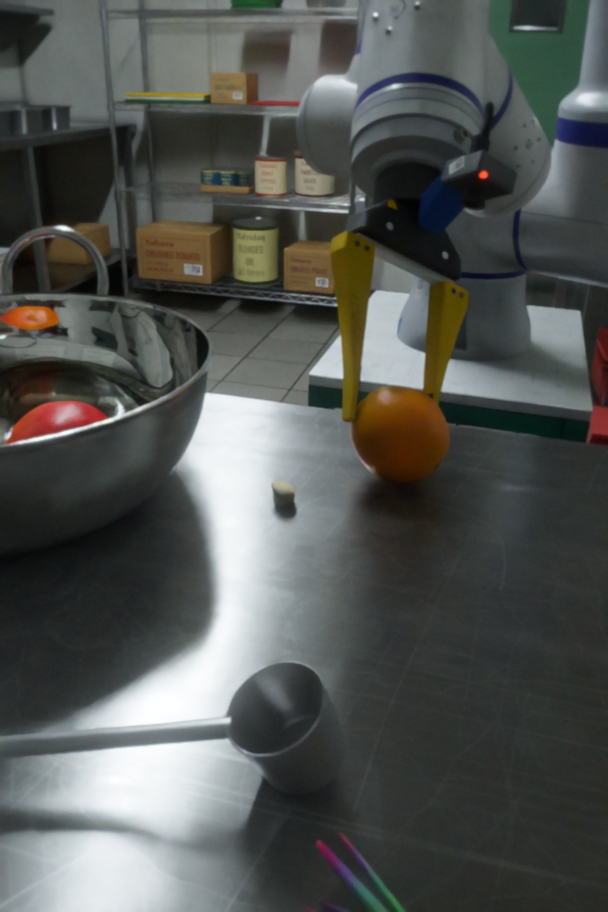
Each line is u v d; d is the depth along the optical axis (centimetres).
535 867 26.8
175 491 50.3
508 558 44.1
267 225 362.4
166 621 38.5
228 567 42.8
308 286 366.0
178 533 45.8
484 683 35.0
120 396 57.8
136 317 56.5
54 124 337.5
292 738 31.0
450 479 52.6
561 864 26.9
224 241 386.2
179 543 44.9
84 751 28.5
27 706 33.2
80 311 58.0
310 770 27.8
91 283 438.7
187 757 30.9
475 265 100.3
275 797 29.3
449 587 41.5
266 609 39.6
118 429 37.9
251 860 26.9
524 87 334.7
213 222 402.2
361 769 30.5
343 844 27.5
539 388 95.5
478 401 93.4
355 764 30.8
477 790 29.7
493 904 25.5
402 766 30.7
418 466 48.7
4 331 58.2
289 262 363.8
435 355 55.0
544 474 53.5
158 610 39.3
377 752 31.3
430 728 32.5
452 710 33.5
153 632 37.8
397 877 26.4
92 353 58.8
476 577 42.4
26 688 34.1
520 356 106.2
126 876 26.2
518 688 34.7
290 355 338.1
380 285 393.2
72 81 388.7
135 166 400.3
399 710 33.4
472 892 25.9
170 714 33.0
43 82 393.1
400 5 54.4
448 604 40.2
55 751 28.3
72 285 356.1
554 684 35.0
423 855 27.1
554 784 30.0
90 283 439.1
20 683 34.4
